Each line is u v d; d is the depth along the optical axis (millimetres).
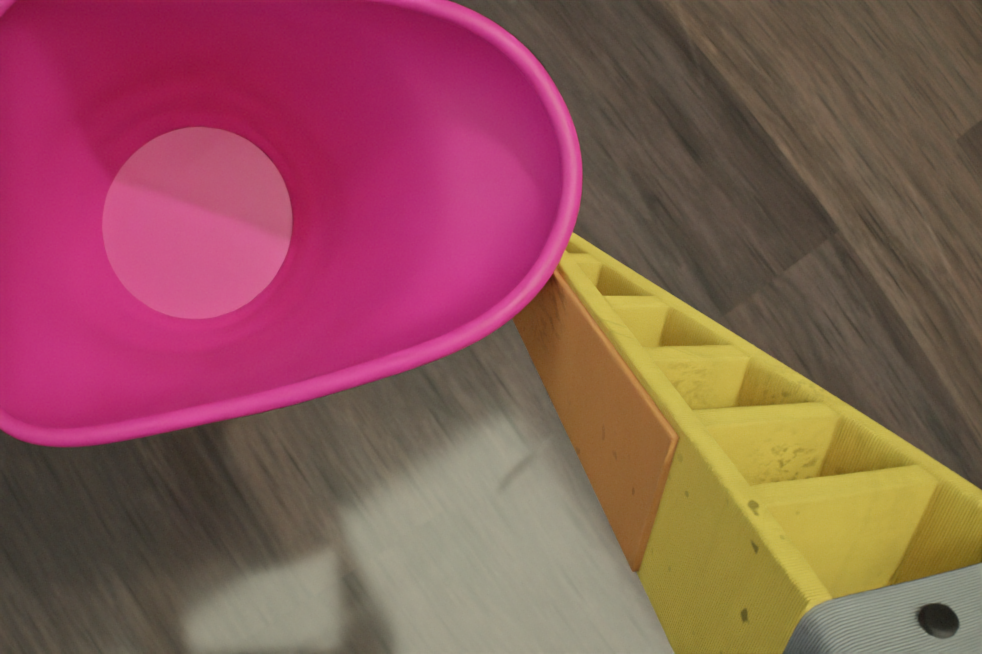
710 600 96
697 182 425
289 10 143
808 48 469
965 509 96
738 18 464
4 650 300
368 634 334
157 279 195
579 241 150
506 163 147
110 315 184
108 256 193
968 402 423
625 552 115
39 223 171
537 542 358
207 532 333
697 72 445
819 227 433
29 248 167
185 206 196
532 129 142
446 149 153
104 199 192
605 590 358
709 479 97
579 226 404
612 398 119
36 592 311
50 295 170
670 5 456
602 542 364
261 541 336
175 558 327
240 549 334
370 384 364
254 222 199
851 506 96
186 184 196
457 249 151
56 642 307
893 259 438
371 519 348
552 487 366
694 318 129
